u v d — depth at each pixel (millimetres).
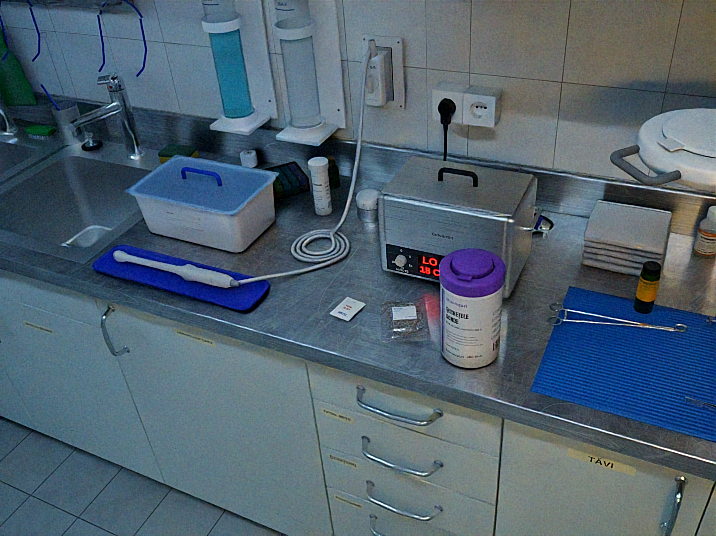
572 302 1314
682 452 1024
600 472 1172
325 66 1637
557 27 1369
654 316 1266
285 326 1321
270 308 1368
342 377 1338
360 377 1313
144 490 2121
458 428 1271
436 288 1383
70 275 1510
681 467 1038
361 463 1478
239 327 1333
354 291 1393
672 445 1036
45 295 1670
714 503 1098
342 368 1264
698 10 1244
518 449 1231
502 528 1386
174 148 1916
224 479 1803
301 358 1301
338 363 1261
